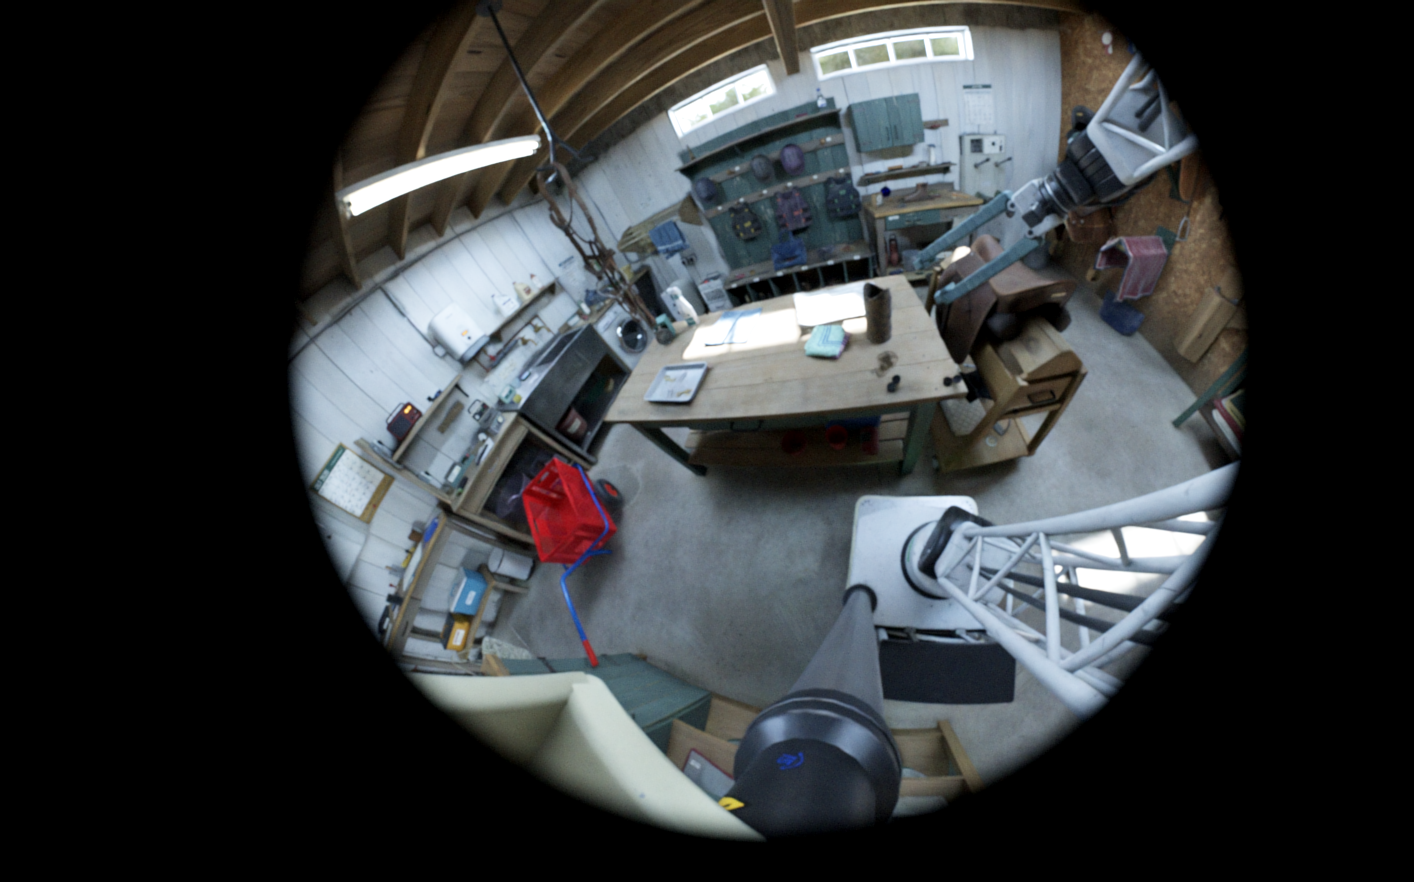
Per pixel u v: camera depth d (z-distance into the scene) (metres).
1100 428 0.796
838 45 1.220
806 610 0.865
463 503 0.892
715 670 0.720
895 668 0.268
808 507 1.243
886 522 0.581
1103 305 1.130
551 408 1.652
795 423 0.885
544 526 1.163
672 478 1.645
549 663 0.416
